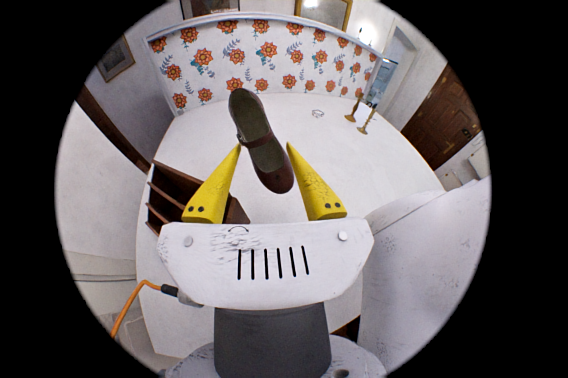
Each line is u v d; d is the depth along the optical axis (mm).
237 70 546
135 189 368
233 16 220
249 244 52
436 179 443
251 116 157
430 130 937
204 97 630
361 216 313
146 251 229
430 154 1077
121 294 135
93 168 150
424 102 823
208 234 53
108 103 369
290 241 53
